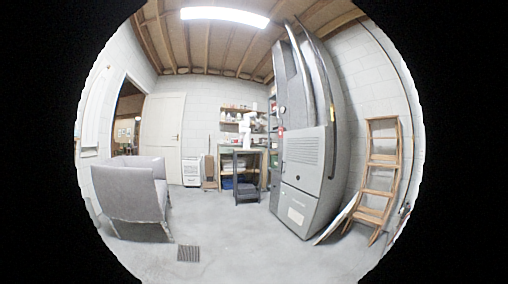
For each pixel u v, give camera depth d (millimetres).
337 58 775
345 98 860
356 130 772
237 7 548
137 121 5286
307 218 630
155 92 1659
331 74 746
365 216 371
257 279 274
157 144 1626
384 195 261
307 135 736
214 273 297
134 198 345
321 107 668
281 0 336
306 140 742
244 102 2465
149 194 434
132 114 3454
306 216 645
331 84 712
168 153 1732
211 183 1958
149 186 444
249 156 2522
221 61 1871
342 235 476
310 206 634
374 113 521
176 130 1782
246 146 1487
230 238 713
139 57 669
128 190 324
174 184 1757
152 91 1598
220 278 260
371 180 539
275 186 1124
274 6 494
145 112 1476
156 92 1671
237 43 1359
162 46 925
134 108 2952
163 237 476
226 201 1445
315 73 660
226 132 2212
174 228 659
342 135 709
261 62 1861
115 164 402
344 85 826
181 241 528
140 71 901
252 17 660
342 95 815
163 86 1729
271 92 1907
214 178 2228
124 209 256
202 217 977
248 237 742
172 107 1738
